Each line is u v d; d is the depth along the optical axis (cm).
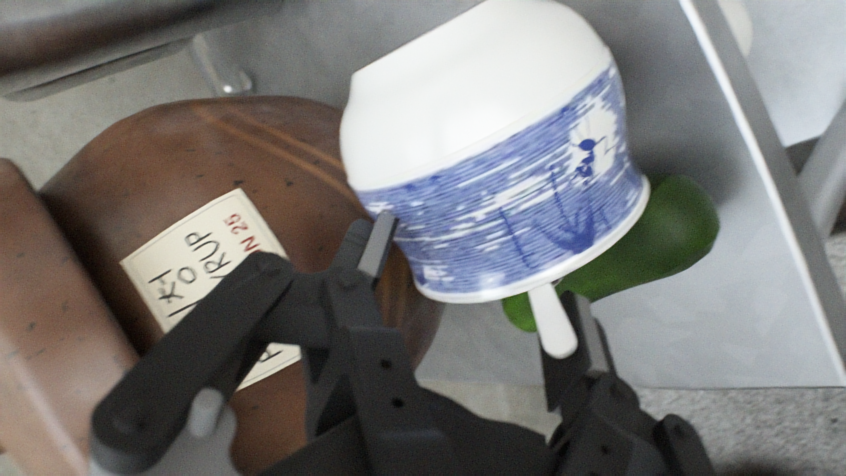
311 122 28.9
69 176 24.6
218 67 52.0
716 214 20.9
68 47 29.2
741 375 26.7
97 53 31.2
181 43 42.2
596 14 23.8
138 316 21.2
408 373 10.6
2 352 17.9
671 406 72.9
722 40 21.8
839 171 35.8
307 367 12.9
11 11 26.3
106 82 54.6
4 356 17.9
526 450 11.0
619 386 13.7
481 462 10.3
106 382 18.6
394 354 10.8
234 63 49.4
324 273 13.6
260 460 24.5
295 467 8.7
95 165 24.3
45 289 18.6
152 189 22.9
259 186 23.9
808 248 22.7
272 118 27.9
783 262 22.7
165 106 27.5
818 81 52.1
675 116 23.4
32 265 18.9
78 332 18.5
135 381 8.6
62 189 24.0
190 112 26.5
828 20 49.3
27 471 21.0
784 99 55.2
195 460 8.7
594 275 24.5
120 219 22.3
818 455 59.8
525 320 30.3
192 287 21.7
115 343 18.8
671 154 24.3
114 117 54.4
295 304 12.3
